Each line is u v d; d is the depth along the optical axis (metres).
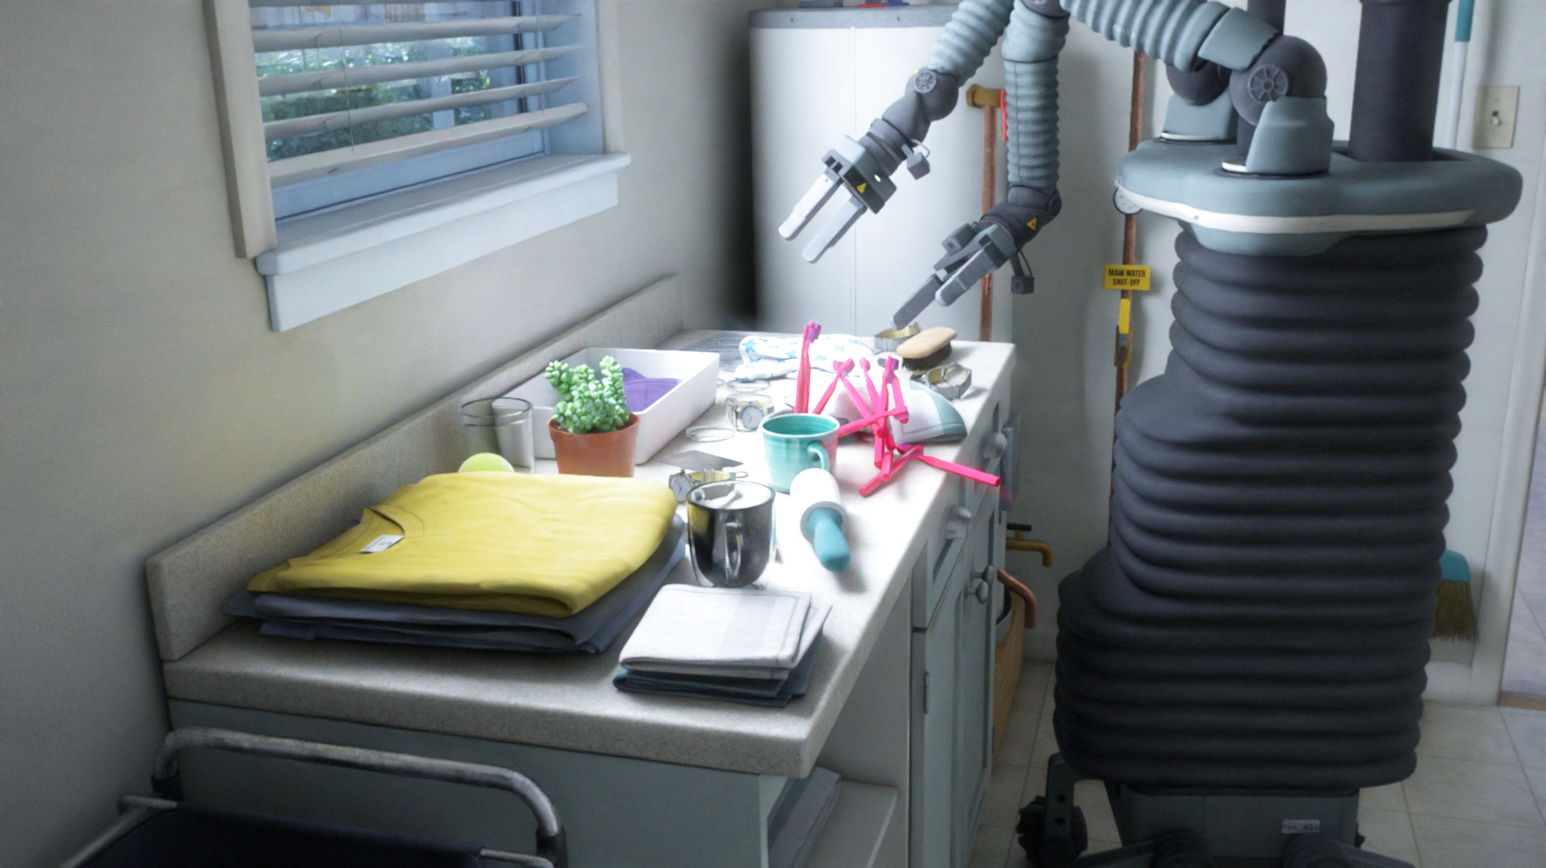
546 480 1.486
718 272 2.777
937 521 1.812
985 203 2.543
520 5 2.105
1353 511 1.953
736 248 2.878
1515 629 3.403
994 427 2.367
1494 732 2.941
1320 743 2.075
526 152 2.143
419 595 1.277
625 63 2.262
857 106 2.504
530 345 1.999
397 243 1.622
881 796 1.827
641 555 1.347
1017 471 2.903
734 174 2.834
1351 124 1.963
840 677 1.234
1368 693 2.047
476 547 1.381
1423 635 2.037
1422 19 1.831
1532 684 3.137
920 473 1.739
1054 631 3.269
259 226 1.383
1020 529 3.044
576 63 2.168
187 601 1.288
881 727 1.831
